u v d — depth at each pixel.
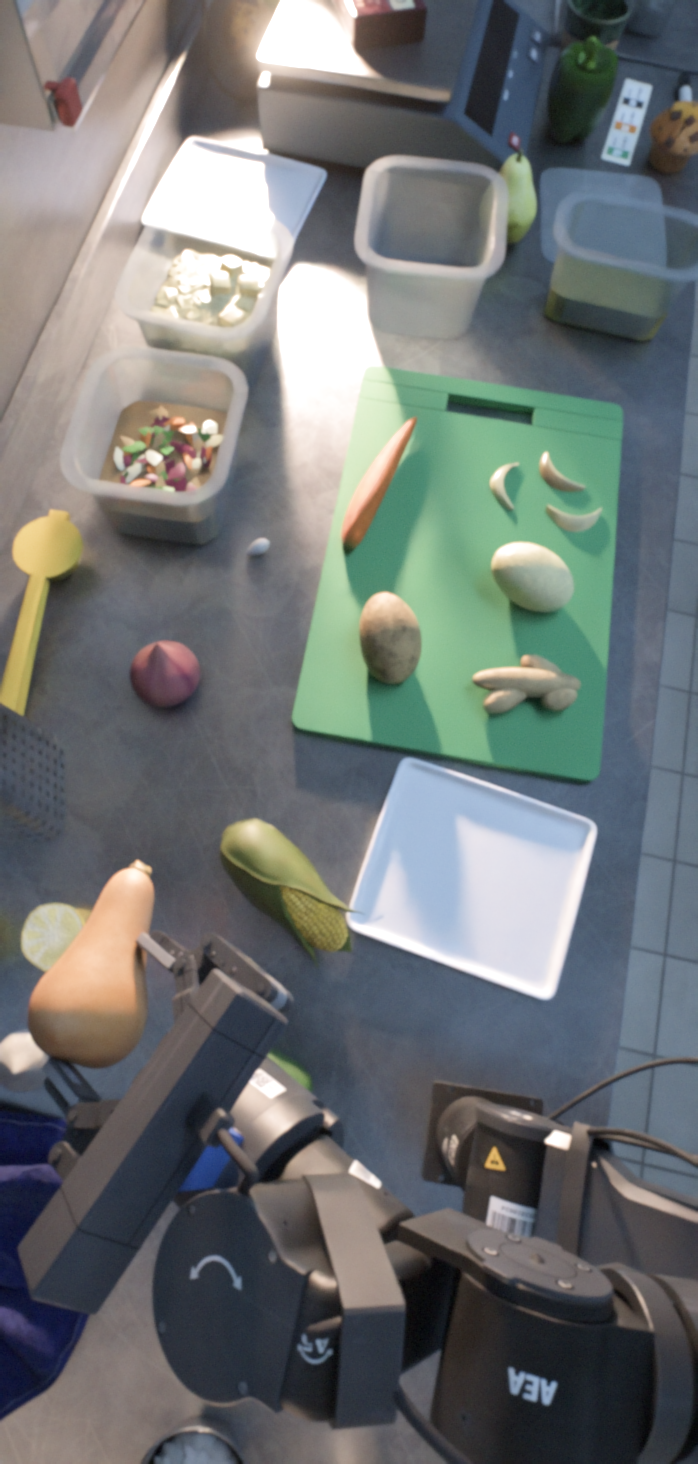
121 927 0.423
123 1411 0.534
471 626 0.715
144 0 0.789
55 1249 0.245
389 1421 0.202
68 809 0.671
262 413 0.806
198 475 0.724
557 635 0.713
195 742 0.691
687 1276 0.388
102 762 0.685
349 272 0.869
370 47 0.820
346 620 0.716
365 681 0.697
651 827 1.530
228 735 0.694
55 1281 0.242
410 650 0.666
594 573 0.734
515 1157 0.453
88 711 0.700
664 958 1.450
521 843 0.657
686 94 0.951
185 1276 0.234
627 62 0.995
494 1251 0.244
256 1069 0.278
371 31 0.804
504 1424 0.212
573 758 0.676
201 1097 0.264
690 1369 0.221
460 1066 0.608
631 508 0.773
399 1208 0.281
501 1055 0.611
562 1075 0.606
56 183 0.715
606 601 0.725
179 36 0.892
